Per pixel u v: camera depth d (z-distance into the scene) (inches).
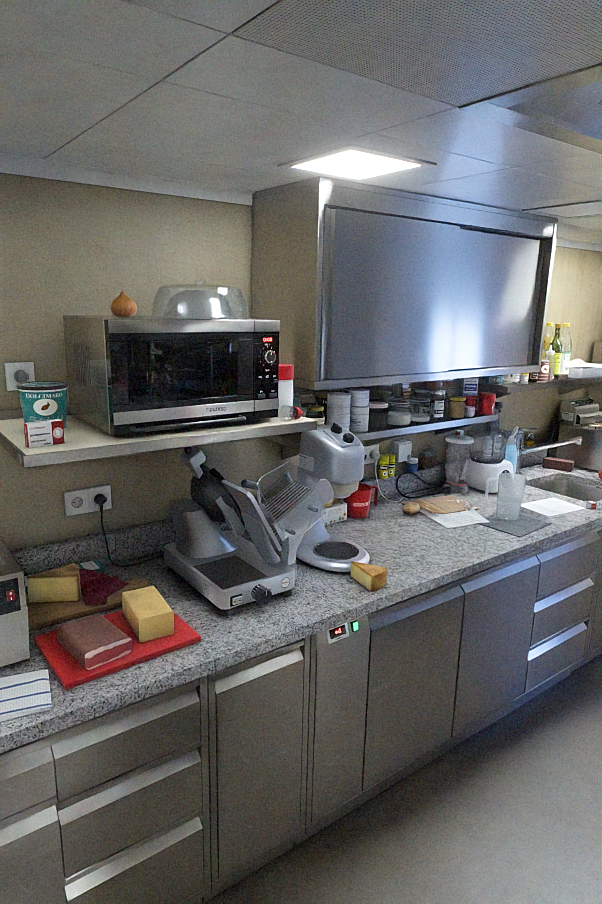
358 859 78.81
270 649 65.31
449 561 85.57
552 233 103.65
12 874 54.41
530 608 100.12
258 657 66.62
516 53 37.06
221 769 66.76
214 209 82.77
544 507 109.73
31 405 63.84
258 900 73.11
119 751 58.44
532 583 98.83
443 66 39.31
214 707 64.36
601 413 142.51
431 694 88.09
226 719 65.70
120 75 42.12
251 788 70.14
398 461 112.11
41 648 61.05
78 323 66.75
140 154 64.81
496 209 93.60
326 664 73.39
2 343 70.60
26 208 69.20
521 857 79.61
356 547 85.99
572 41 35.24
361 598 74.21
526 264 102.91
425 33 34.62
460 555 87.72
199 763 64.71
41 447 58.85
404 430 98.98
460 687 92.35
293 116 50.50
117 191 74.74
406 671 83.32
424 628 83.75
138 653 60.39
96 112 50.58
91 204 73.26
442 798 88.88
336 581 78.62
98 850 59.35
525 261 102.58
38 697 54.14
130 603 64.86
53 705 53.48
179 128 54.74
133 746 59.28
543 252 105.06
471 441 114.98
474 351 99.45
